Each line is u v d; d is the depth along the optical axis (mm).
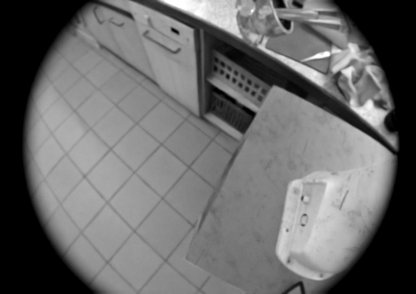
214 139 1362
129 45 1129
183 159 1296
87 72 1574
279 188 335
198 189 1223
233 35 522
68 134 1336
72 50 1696
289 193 324
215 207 319
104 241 1072
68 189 1180
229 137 1372
